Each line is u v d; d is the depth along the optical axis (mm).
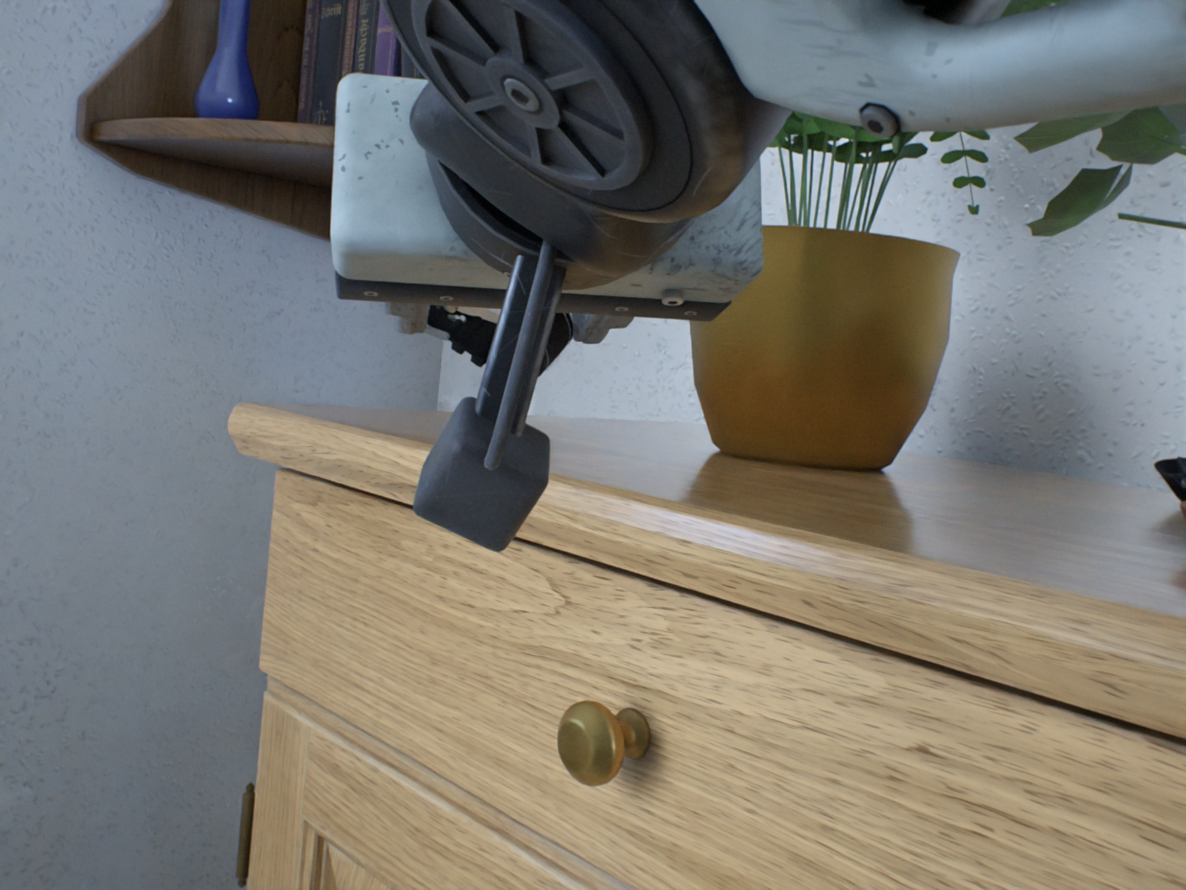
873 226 904
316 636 601
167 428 1102
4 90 962
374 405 1265
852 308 575
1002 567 329
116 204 1039
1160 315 745
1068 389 788
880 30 132
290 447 587
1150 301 749
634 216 195
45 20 977
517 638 481
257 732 1217
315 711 610
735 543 373
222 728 1187
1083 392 780
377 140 275
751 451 616
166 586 1123
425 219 274
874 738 355
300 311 1185
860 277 575
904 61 131
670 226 237
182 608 1138
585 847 448
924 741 342
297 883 611
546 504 440
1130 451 757
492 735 492
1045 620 297
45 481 1028
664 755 419
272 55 1107
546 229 232
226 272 1122
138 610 1106
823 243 574
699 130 160
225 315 1128
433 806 523
